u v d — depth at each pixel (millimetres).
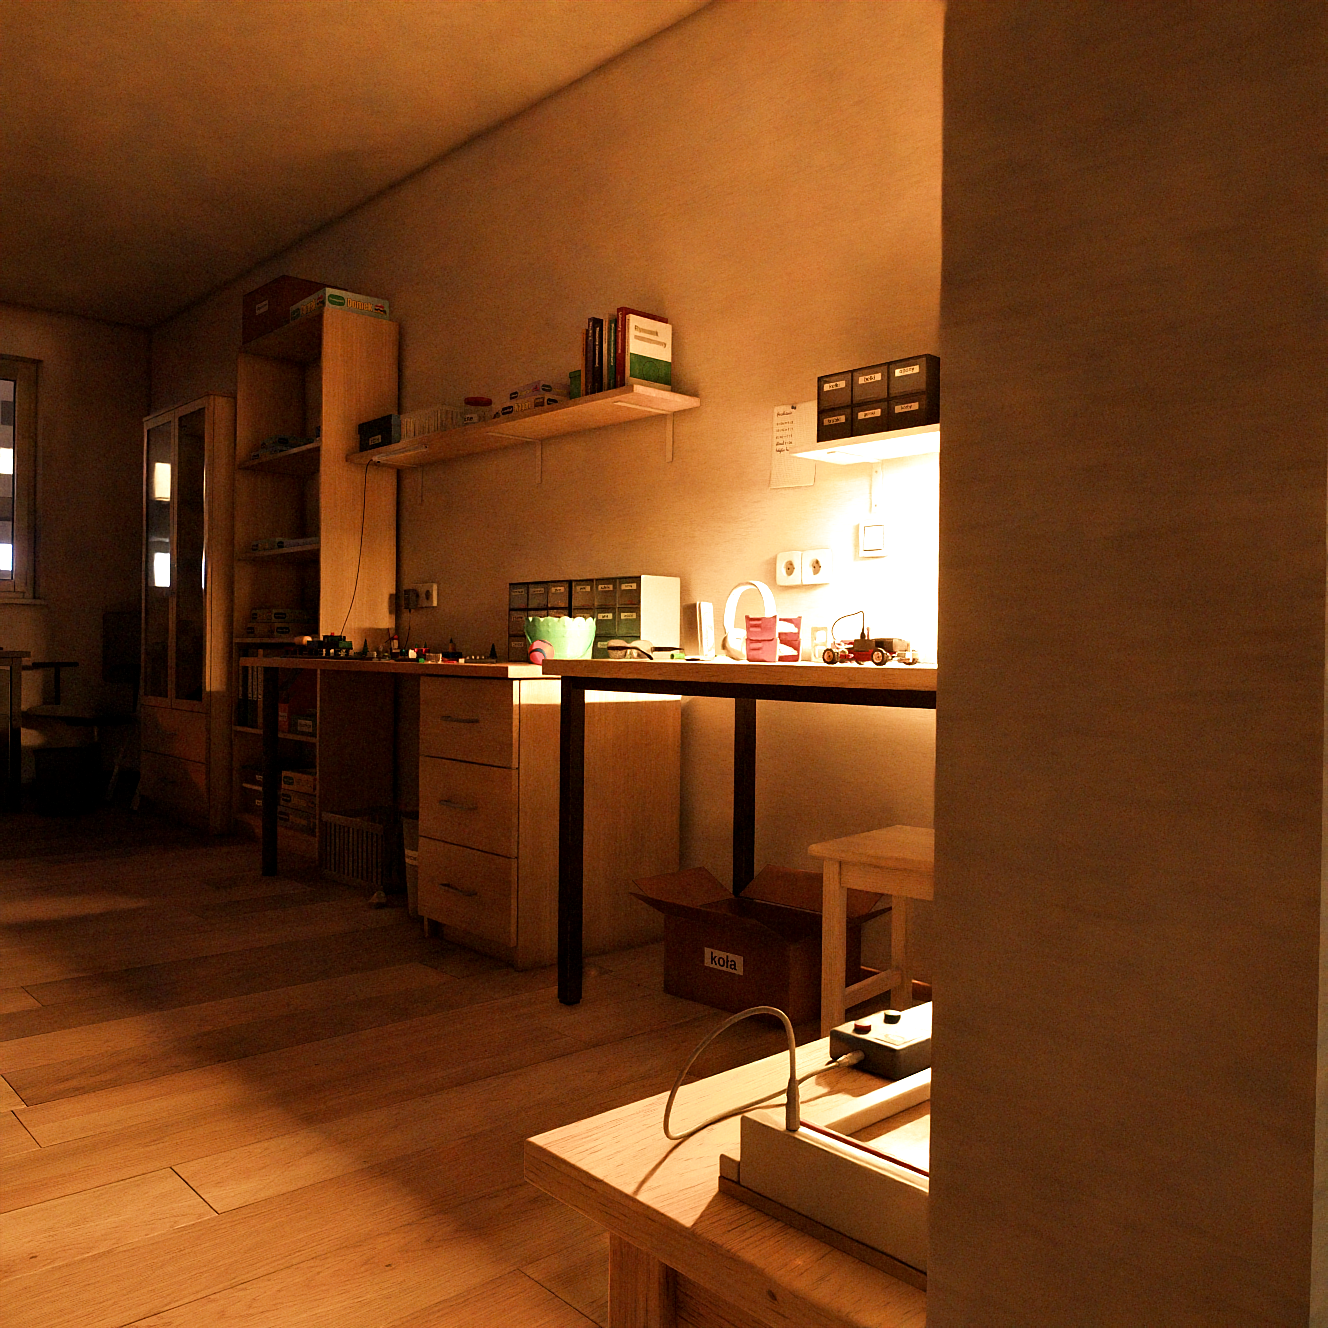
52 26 3249
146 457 5213
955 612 381
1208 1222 318
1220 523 317
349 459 4132
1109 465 341
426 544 4195
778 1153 571
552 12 3172
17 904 3402
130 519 6363
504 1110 1941
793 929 2687
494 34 3290
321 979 2690
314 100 3700
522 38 3311
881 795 2681
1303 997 301
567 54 3399
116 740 6326
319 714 4121
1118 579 339
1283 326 305
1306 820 300
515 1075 2102
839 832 2772
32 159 4158
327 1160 1740
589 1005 2524
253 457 4693
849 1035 786
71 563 6160
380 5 3142
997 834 369
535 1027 2370
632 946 3020
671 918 2605
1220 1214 316
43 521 6064
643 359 3089
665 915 2618
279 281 4425
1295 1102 302
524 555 3741
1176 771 326
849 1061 763
